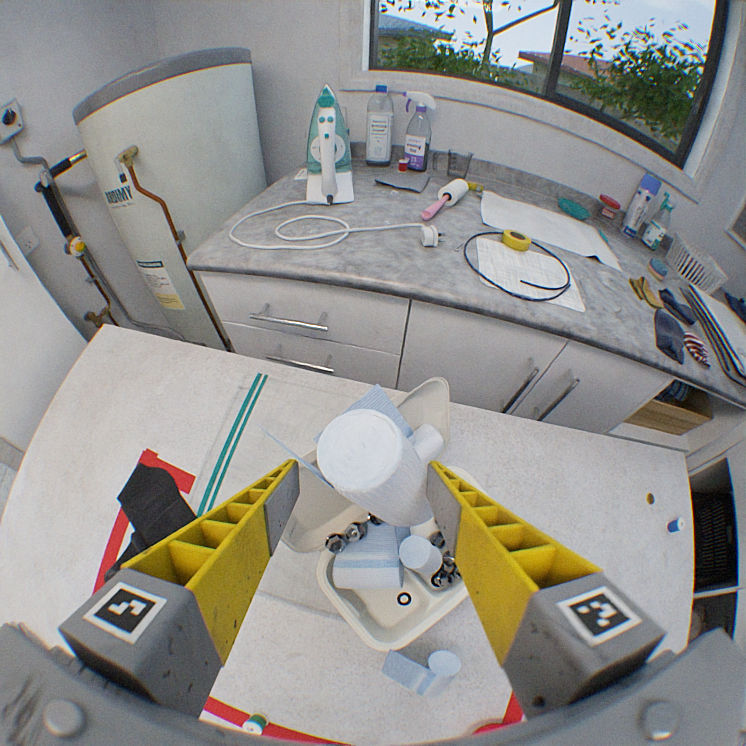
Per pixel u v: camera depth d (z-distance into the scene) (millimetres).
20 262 344
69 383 504
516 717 214
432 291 450
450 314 501
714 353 425
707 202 487
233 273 508
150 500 386
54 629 202
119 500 371
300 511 304
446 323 520
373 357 654
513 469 447
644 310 473
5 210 293
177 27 392
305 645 296
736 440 453
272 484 102
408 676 249
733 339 407
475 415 502
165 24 364
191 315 867
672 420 612
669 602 273
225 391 513
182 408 489
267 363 550
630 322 444
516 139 670
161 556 51
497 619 52
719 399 535
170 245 646
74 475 388
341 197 611
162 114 374
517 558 56
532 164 719
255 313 566
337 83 637
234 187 647
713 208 486
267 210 596
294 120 763
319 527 336
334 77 620
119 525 356
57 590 252
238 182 649
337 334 618
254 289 560
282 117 755
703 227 565
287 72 609
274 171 945
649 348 409
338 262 480
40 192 387
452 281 461
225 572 55
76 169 474
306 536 322
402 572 315
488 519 84
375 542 329
